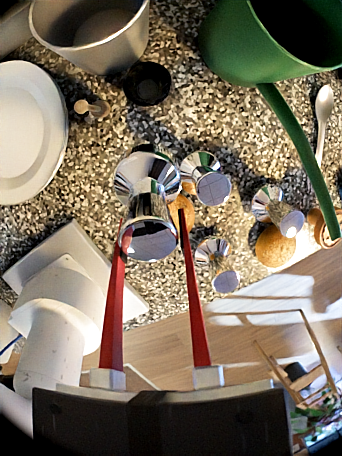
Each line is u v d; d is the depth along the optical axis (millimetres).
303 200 358
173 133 292
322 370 1443
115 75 251
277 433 54
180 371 1953
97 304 310
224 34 173
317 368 1389
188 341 1765
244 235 365
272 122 302
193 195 328
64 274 305
